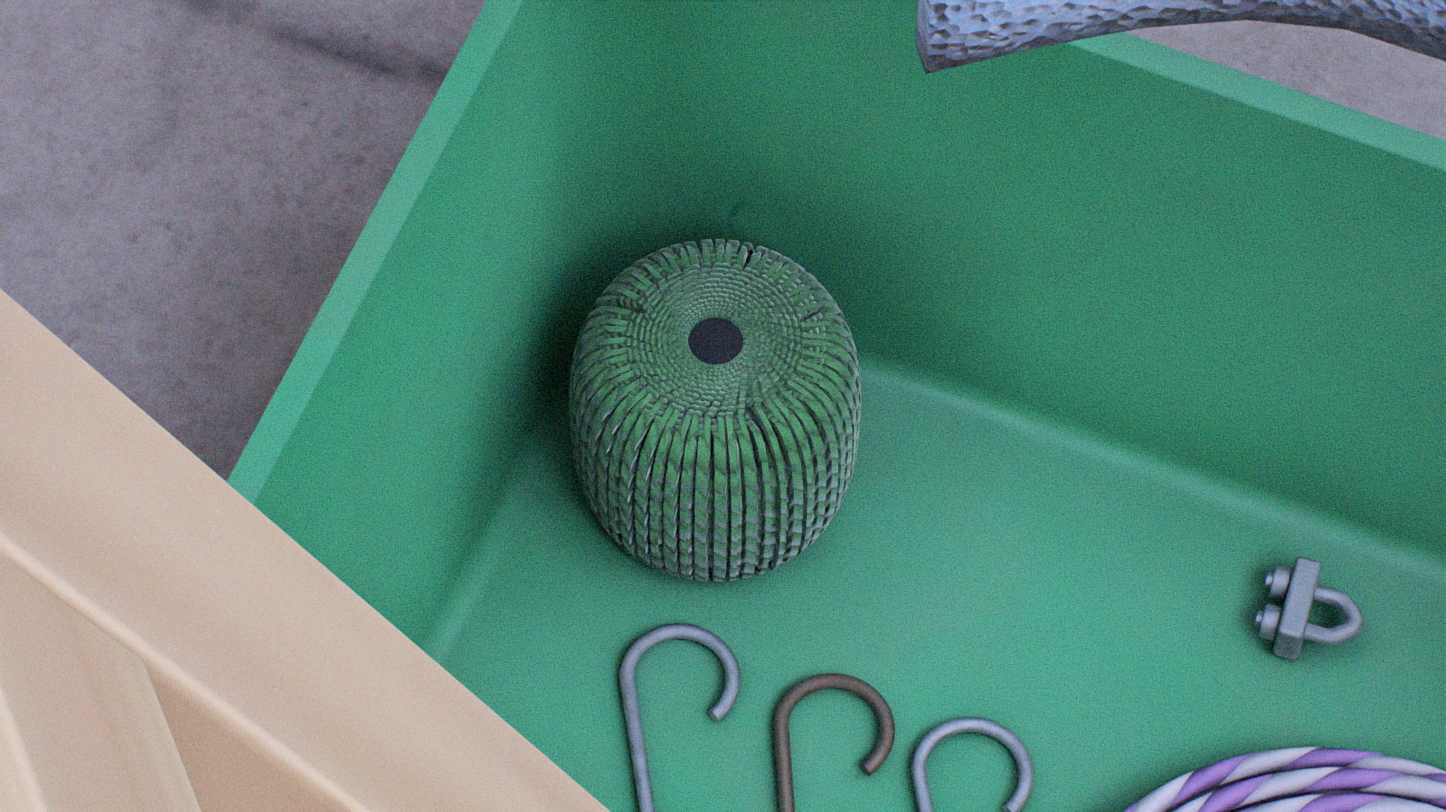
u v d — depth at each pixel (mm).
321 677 168
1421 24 486
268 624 164
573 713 1124
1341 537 1151
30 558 139
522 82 1065
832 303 1109
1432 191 1030
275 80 1230
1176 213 1076
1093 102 1054
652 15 1095
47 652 135
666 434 1086
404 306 1032
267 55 1235
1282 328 1096
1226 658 1133
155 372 1180
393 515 1073
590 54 1101
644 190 1154
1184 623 1139
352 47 1236
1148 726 1123
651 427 1087
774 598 1142
